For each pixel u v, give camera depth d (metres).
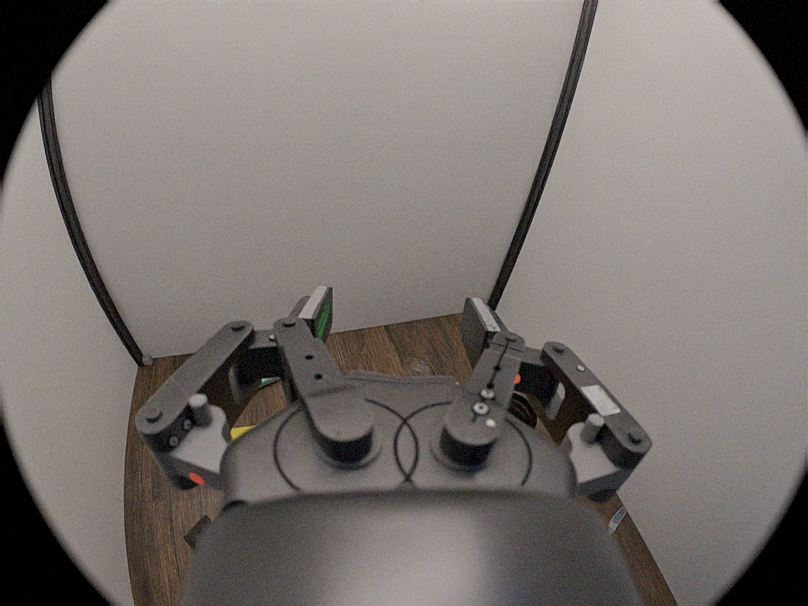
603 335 0.506
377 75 0.364
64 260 0.267
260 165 0.393
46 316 0.219
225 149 0.353
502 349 0.105
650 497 0.385
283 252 0.506
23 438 0.126
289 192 0.440
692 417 0.330
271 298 0.559
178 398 0.062
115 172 0.285
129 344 0.455
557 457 0.062
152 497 0.325
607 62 0.362
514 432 0.070
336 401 0.063
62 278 0.262
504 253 0.713
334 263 0.563
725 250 0.272
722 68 0.185
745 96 0.173
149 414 0.053
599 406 0.078
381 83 0.374
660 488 0.368
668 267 0.368
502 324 0.135
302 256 0.527
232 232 0.442
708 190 0.279
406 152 0.466
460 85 0.411
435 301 0.739
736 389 0.261
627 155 0.395
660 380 0.393
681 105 0.274
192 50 0.237
